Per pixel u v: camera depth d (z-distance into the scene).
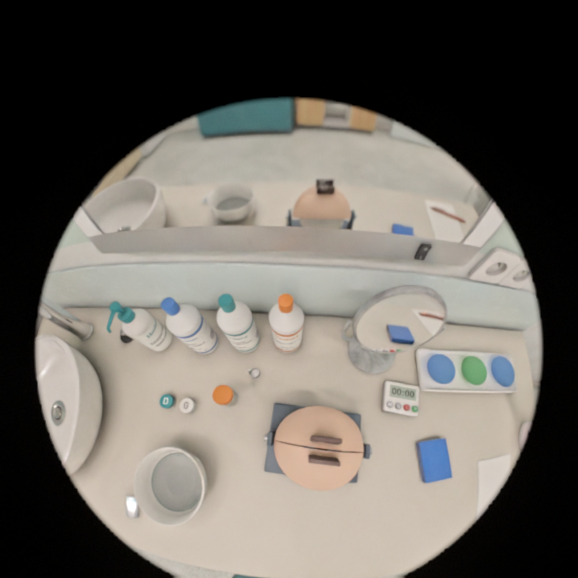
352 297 0.475
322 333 0.538
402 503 0.410
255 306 0.539
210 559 0.378
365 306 0.350
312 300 0.497
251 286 0.461
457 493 0.410
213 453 0.450
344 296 0.474
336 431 0.324
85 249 0.366
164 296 0.516
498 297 0.415
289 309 0.366
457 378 0.491
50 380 0.479
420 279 0.398
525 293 0.381
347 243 0.308
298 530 0.399
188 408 0.464
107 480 0.426
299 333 0.433
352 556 0.379
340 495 0.420
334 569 0.371
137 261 0.407
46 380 0.478
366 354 0.505
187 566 0.939
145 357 0.523
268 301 0.513
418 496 0.413
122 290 0.495
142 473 0.391
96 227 0.281
